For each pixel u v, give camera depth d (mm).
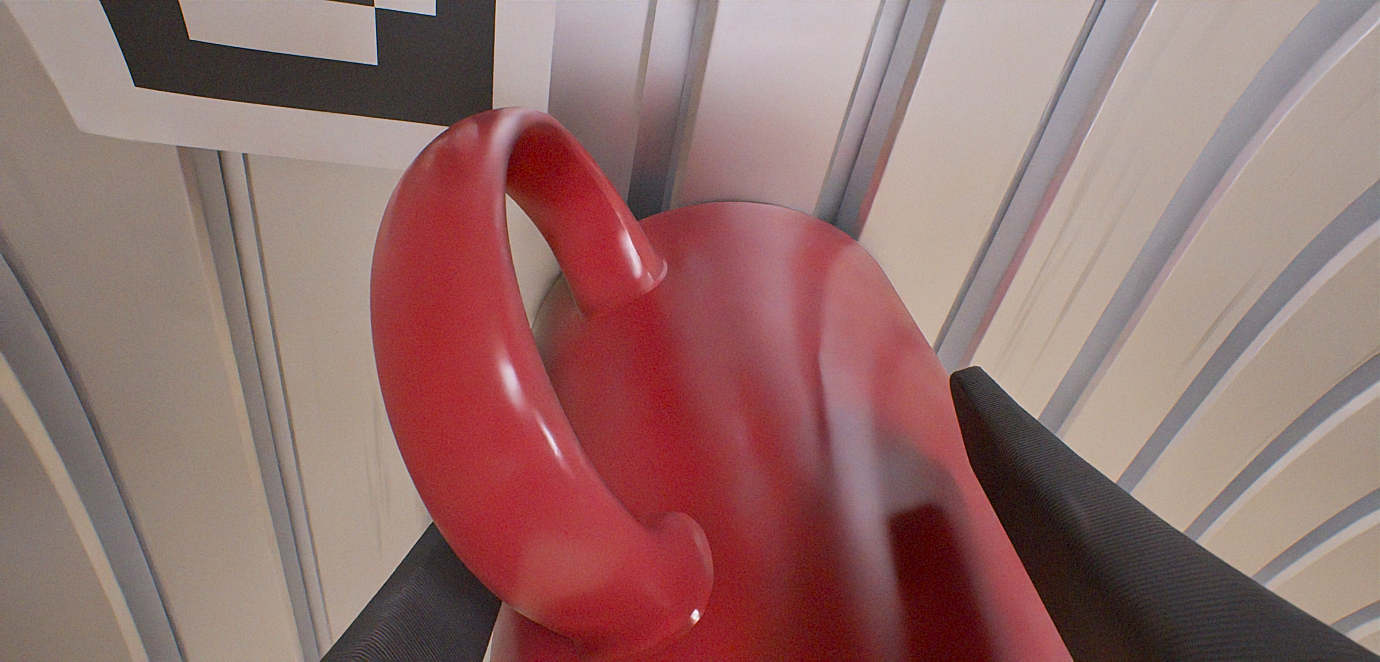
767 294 109
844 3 117
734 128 127
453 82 117
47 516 164
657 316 109
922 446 87
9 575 173
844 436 85
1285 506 215
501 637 88
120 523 179
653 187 145
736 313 105
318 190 126
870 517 75
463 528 59
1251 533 223
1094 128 135
